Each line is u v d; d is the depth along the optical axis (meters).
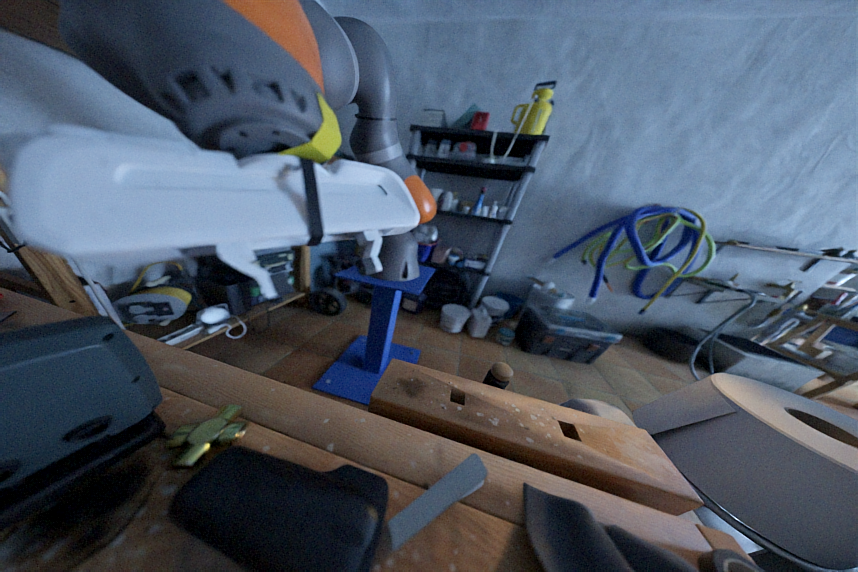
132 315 0.833
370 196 0.168
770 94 1.178
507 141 1.301
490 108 1.496
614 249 1.669
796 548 0.298
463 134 1.254
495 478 0.183
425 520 0.141
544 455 0.212
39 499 0.131
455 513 0.158
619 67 1.271
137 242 0.088
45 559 0.116
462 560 0.137
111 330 0.142
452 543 0.143
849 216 1.292
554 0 1.157
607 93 1.328
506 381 0.313
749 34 1.117
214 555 0.125
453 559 0.137
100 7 0.102
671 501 0.195
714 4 1.066
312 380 0.968
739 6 1.057
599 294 1.834
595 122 1.398
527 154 1.458
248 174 0.121
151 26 0.098
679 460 0.395
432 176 1.773
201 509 0.130
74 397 0.133
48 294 0.527
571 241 1.719
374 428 0.208
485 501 0.167
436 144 1.539
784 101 1.174
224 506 0.131
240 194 0.115
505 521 0.158
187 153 0.106
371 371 1.049
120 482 0.148
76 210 0.081
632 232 1.312
